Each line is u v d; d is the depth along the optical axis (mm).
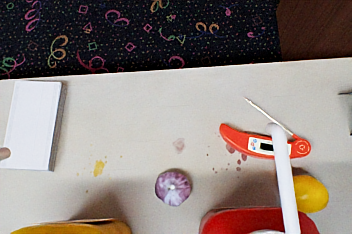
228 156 580
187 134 595
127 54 1748
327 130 580
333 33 1045
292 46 1457
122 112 615
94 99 625
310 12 1227
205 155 583
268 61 1683
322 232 539
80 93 630
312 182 503
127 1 1830
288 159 268
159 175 580
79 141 606
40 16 1845
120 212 569
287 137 582
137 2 1824
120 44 1766
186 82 621
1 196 590
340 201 549
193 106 608
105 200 576
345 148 570
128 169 587
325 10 1095
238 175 571
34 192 588
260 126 590
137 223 562
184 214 560
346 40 963
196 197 566
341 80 601
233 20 1755
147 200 571
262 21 1742
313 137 578
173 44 1745
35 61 1775
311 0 1211
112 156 595
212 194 566
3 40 1822
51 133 585
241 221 377
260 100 602
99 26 1803
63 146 606
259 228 363
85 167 593
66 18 1830
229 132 565
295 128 585
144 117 609
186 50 1730
